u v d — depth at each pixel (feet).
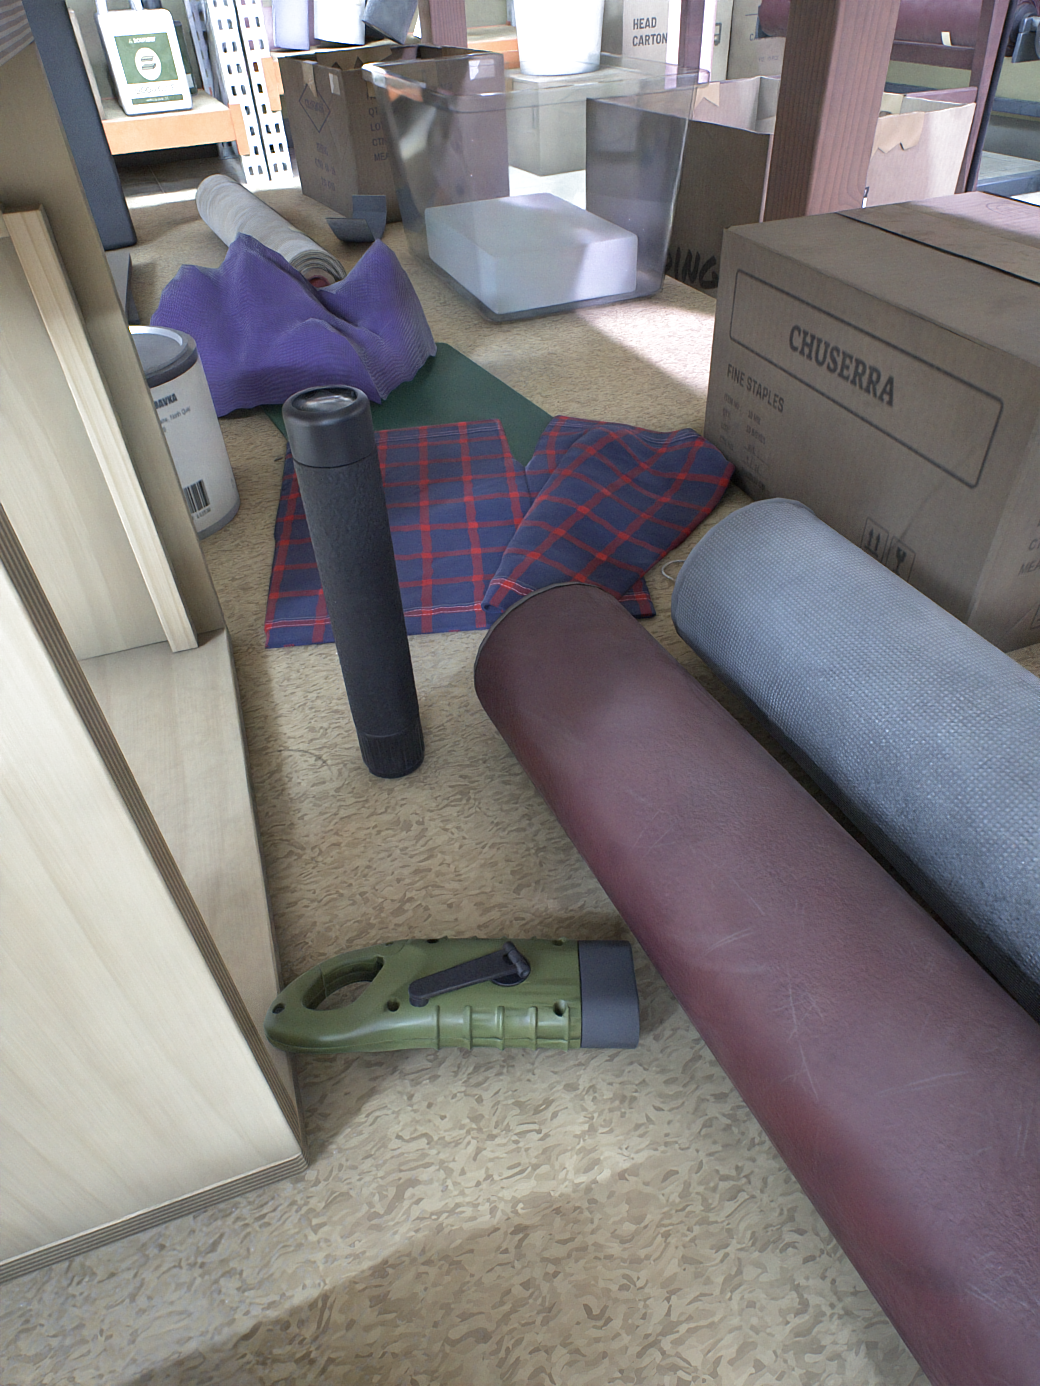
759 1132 1.017
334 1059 1.107
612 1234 0.944
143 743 1.501
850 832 1.346
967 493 1.479
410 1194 0.983
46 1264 0.939
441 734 1.555
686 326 3.108
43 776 0.556
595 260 3.268
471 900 1.282
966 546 1.511
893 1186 0.758
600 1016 1.045
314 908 1.284
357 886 1.311
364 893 1.300
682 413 2.547
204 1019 0.767
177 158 9.926
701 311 3.224
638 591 1.842
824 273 1.691
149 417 1.455
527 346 3.028
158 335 2.073
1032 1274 0.677
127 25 7.699
